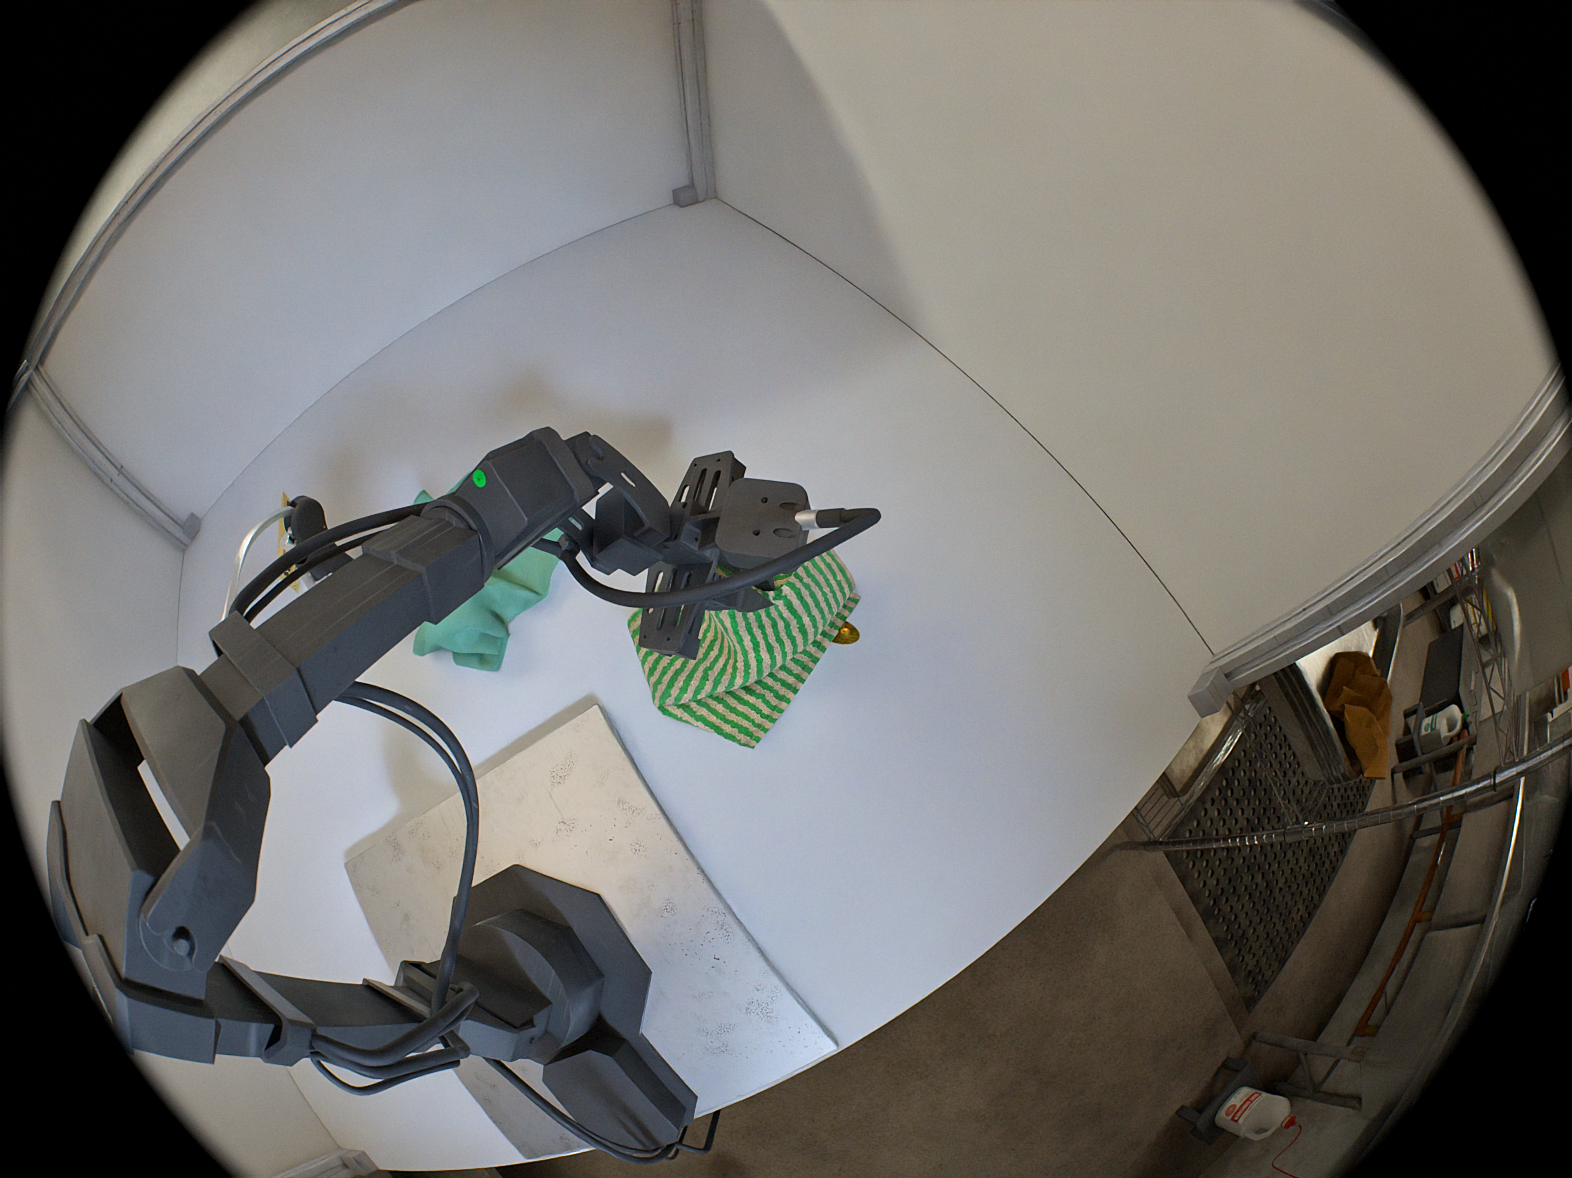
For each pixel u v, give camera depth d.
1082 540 0.560
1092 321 0.437
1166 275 0.328
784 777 0.460
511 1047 0.211
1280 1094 0.539
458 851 0.402
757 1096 0.857
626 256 0.790
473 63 0.385
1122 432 0.488
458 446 0.615
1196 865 1.042
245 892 0.062
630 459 0.597
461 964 0.279
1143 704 0.481
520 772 0.438
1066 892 1.061
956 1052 0.899
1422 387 0.140
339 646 0.130
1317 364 0.236
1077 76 0.242
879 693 0.491
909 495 0.578
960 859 0.428
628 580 0.535
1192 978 0.903
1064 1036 0.888
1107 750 0.464
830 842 0.437
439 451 0.613
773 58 0.486
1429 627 1.318
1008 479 0.591
